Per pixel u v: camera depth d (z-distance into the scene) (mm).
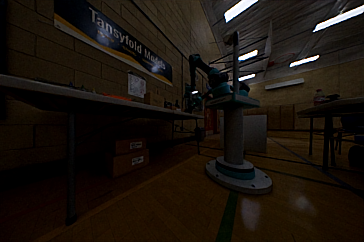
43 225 426
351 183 735
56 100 547
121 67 1304
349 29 5585
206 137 3658
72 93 417
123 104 587
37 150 786
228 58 7972
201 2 3422
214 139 3112
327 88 7079
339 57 6758
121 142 882
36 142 783
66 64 912
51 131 842
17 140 718
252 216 468
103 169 975
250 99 779
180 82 2418
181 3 2463
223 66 6428
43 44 811
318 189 666
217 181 742
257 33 5822
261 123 1588
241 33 5821
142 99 1558
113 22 1222
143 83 1570
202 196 601
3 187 668
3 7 667
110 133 1199
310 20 5122
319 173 889
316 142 2541
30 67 762
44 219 454
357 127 1407
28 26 756
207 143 2410
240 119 803
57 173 856
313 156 1382
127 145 923
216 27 5083
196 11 3162
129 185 712
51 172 830
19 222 440
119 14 1286
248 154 1471
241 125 806
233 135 813
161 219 453
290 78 8301
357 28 5547
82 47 1000
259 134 1602
